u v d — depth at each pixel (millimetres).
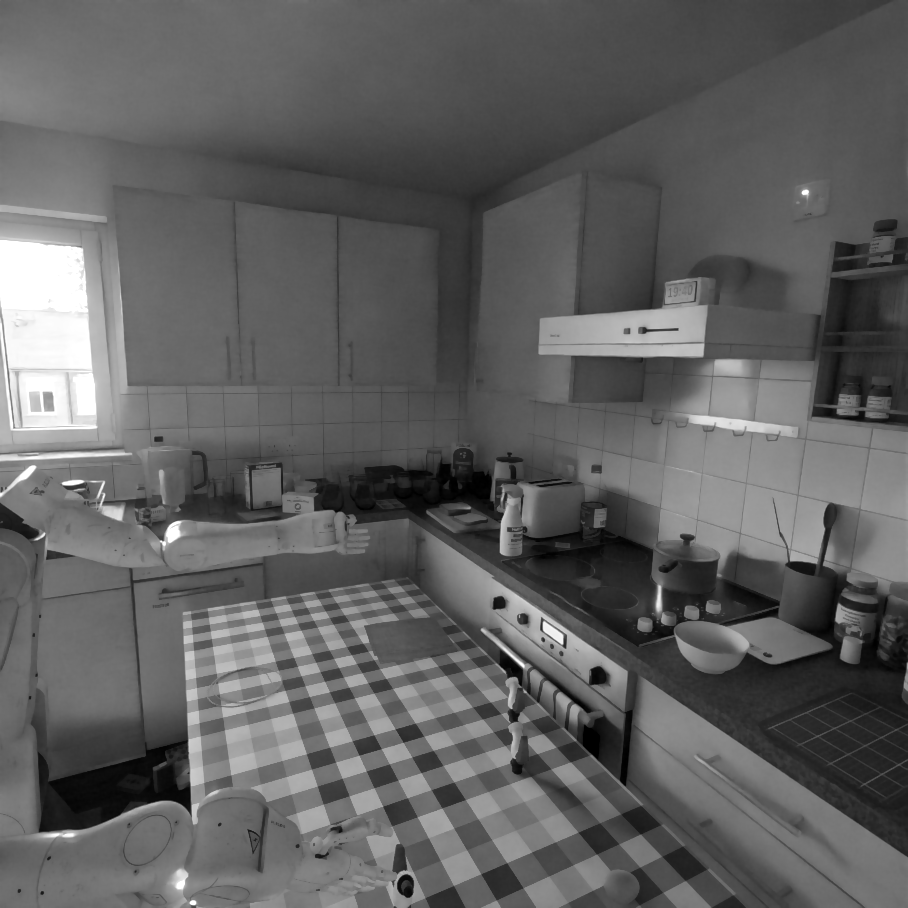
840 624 1319
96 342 2374
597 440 2174
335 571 2322
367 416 2853
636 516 2015
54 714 1943
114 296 2289
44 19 1404
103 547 1136
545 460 2479
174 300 2105
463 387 3072
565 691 1475
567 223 1768
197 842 619
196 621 1722
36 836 627
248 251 2191
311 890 720
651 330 1325
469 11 1328
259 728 1241
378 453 2913
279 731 1233
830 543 1428
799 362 1471
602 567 1751
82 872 588
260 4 1321
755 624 1368
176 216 2063
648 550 1919
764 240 1544
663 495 1900
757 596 1562
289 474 2703
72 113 1966
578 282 1755
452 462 2901
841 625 1317
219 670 1462
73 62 1613
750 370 1594
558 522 2015
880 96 1283
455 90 1724
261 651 1559
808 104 1422
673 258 1818
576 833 987
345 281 2378
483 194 2821
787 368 1500
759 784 1018
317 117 1948
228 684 1401
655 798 1246
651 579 1665
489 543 1969
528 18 1349
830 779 887
